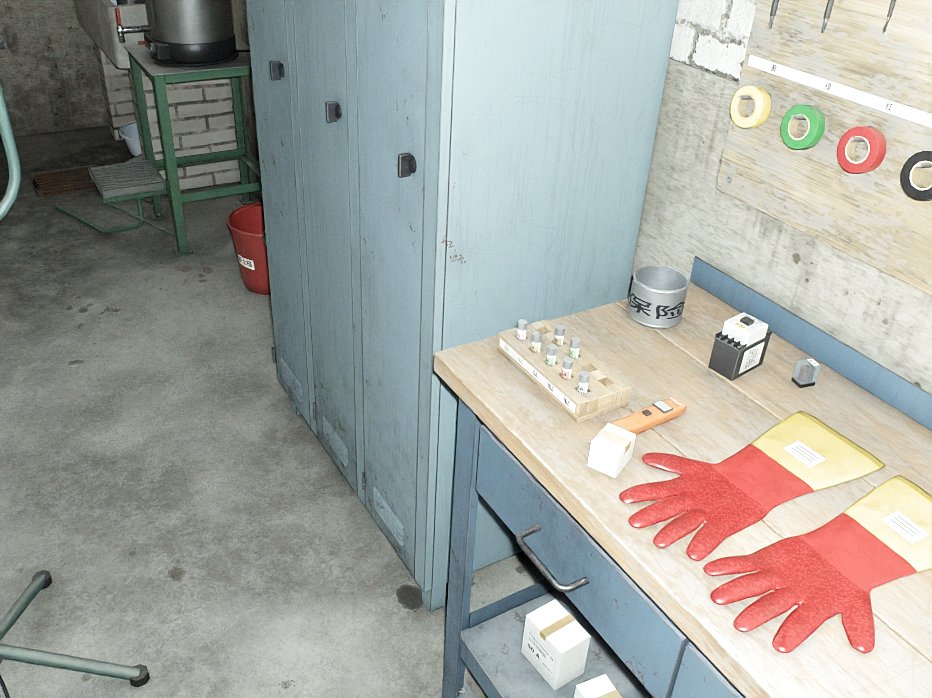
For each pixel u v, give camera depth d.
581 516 1.040
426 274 1.455
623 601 1.064
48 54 4.210
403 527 1.860
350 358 1.893
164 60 3.076
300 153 1.851
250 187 3.348
